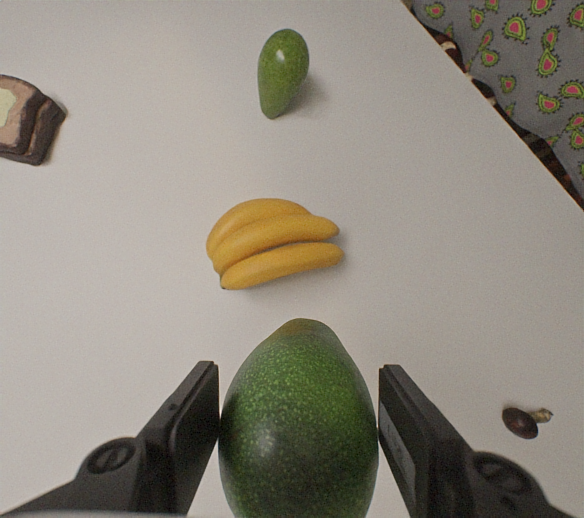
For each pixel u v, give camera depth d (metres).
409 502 0.072
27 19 0.484
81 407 0.330
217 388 0.102
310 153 0.439
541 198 0.437
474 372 0.362
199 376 0.089
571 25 0.366
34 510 0.053
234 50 0.487
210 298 0.371
